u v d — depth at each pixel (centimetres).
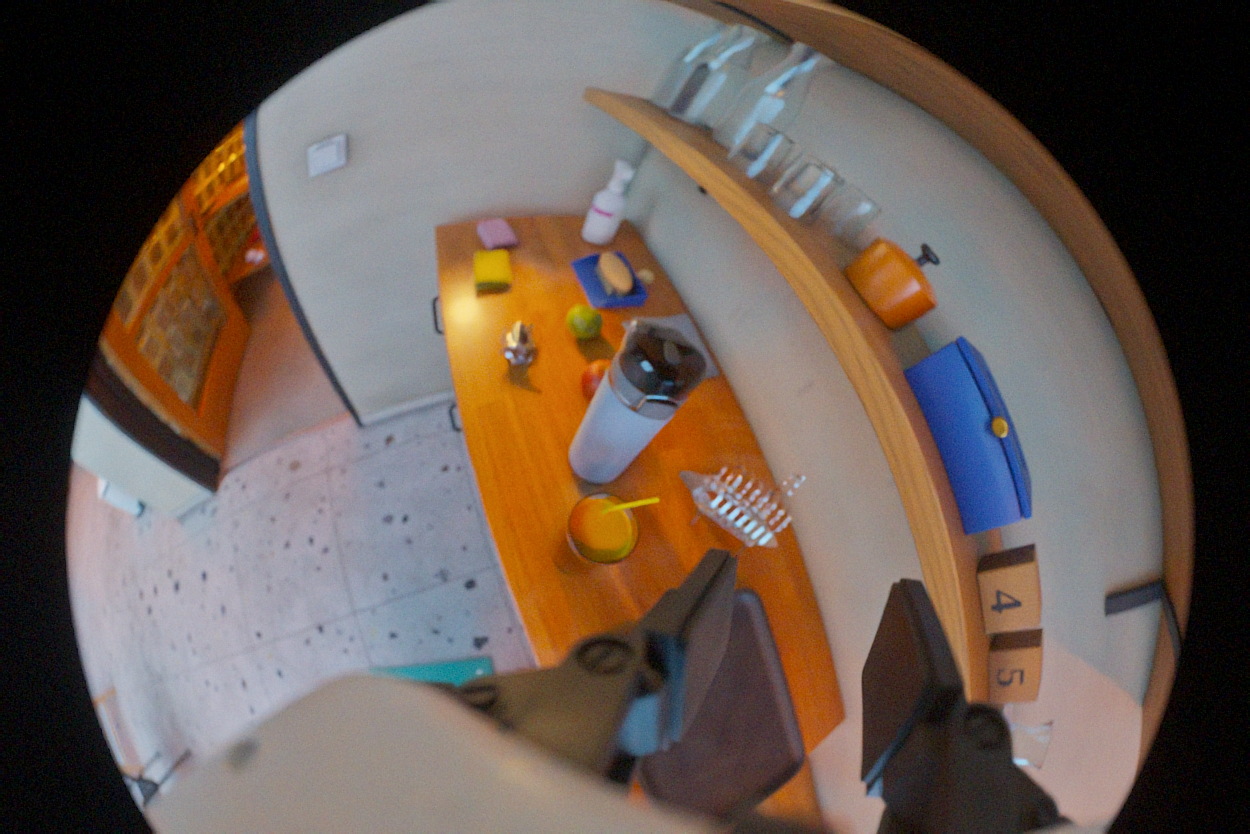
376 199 37.9
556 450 49.1
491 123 32.5
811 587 60.4
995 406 14.7
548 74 23.2
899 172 17.8
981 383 15.1
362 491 112.9
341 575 103.9
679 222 56.4
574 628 44.7
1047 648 20.1
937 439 20.3
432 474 124.7
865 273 20.5
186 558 67.3
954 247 18.8
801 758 48.8
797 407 52.6
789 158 29.3
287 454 101.0
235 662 73.5
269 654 83.2
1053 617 19.6
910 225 22.1
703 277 58.7
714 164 21.9
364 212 39.3
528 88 25.8
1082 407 11.9
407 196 42.1
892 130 13.0
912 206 20.0
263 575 88.8
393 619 108.7
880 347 20.5
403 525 117.0
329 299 56.0
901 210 21.7
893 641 5.7
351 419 115.2
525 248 55.7
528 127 37.0
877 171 20.3
